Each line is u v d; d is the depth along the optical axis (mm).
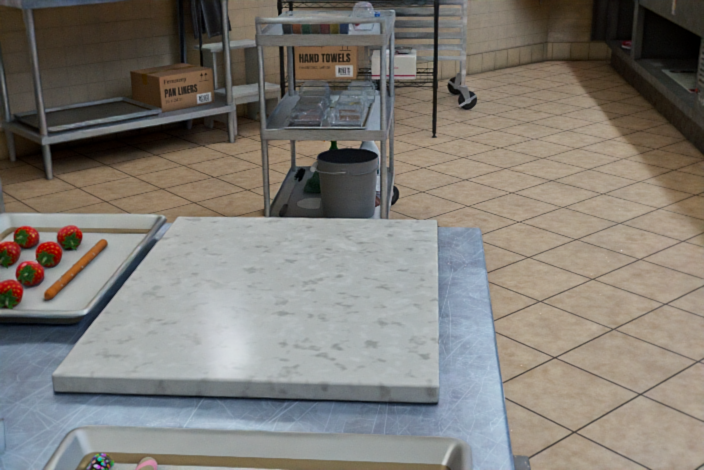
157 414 839
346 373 864
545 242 3814
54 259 1164
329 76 5489
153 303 1021
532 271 3523
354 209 3604
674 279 3430
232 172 4862
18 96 5140
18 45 5070
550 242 3813
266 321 973
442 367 914
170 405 854
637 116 5933
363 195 3596
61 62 5248
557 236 3879
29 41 4546
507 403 2612
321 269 1107
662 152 5104
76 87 5342
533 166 4882
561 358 2860
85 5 5254
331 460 753
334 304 1011
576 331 3035
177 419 831
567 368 2799
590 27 7865
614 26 7548
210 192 4536
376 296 1029
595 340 2972
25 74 5134
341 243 1189
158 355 904
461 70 6224
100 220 1297
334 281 1071
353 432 806
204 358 897
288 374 864
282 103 4013
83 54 5319
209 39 5821
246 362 888
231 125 5415
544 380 2732
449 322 1011
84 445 768
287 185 4092
